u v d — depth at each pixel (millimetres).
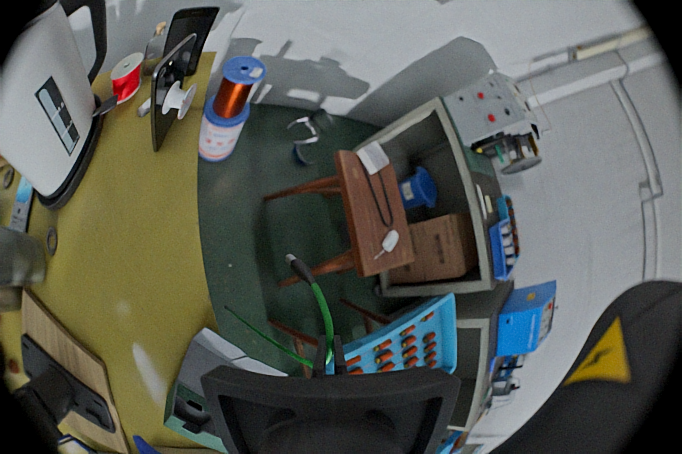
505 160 1428
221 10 413
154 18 223
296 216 1161
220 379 60
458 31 656
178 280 190
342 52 884
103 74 98
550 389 639
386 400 60
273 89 1076
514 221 999
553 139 965
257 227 1033
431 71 1058
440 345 788
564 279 951
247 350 858
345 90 1220
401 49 875
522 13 253
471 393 1054
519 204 1369
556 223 1061
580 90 442
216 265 884
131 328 134
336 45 827
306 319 1063
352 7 575
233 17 486
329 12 598
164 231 191
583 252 779
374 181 759
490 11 392
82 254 102
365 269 658
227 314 858
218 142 831
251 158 1080
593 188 645
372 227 708
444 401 58
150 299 163
